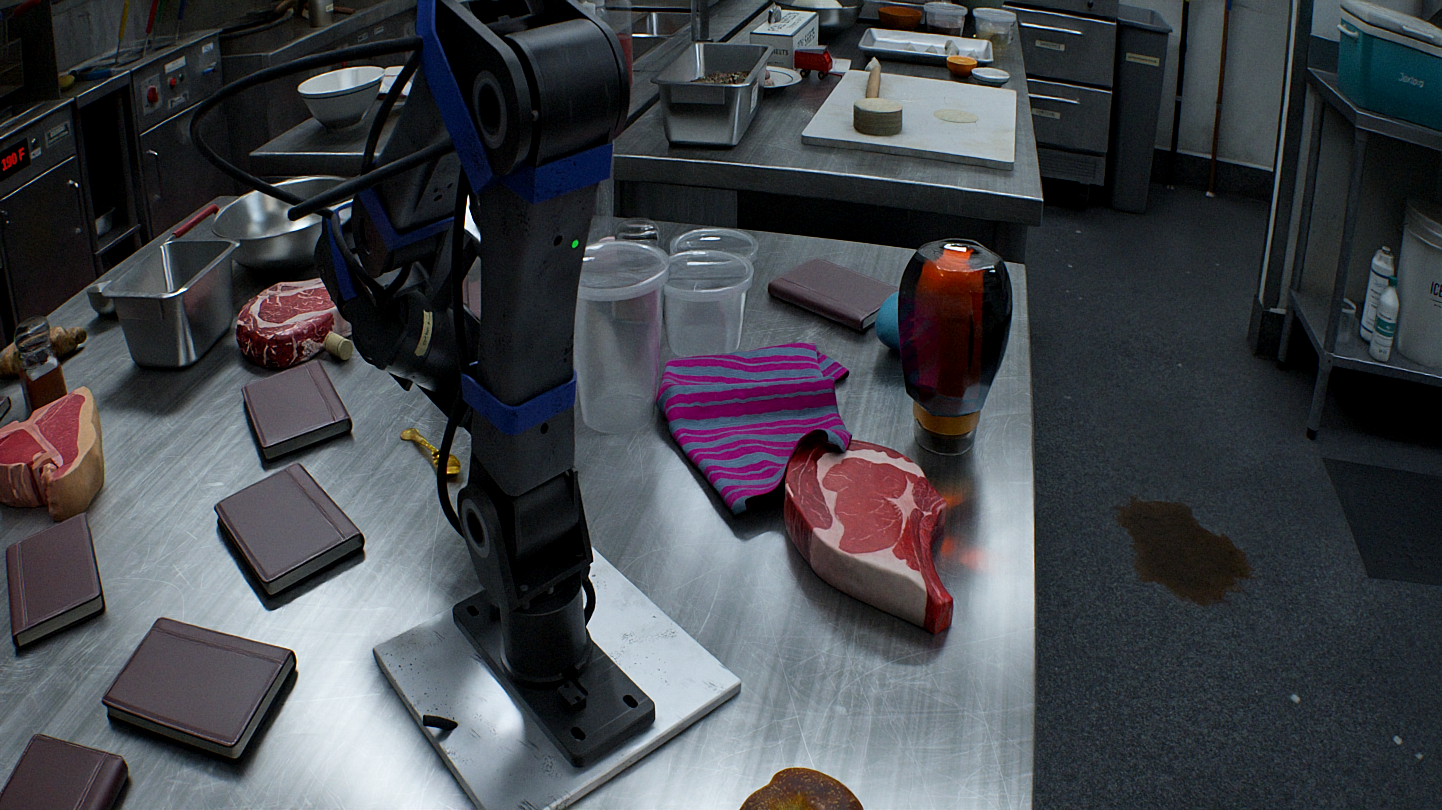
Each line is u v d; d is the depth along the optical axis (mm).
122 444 1049
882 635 813
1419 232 2543
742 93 1686
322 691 752
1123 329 3416
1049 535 2462
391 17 4209
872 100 1803
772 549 907
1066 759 1866
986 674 771
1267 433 2837
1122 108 4228
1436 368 2622
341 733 717
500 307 615
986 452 1031
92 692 724
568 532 732
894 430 1068
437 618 813
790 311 1303
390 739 715
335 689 754
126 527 917
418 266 811
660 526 936
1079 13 4505
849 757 708
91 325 1325
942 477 996
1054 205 4454
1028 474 997
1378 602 2156
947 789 679
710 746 719
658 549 908
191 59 3225
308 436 1041
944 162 1684
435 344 834
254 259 1371
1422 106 2323
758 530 930
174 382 1171
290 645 793
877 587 828
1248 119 4557
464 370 660
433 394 888
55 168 2637
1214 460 2721
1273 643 2081
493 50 525
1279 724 1874
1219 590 2249
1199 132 4668
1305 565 2303
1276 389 3065
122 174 3084
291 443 1031
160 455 1030
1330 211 2987
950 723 730
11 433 973
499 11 599
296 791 666
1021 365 1185
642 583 870
